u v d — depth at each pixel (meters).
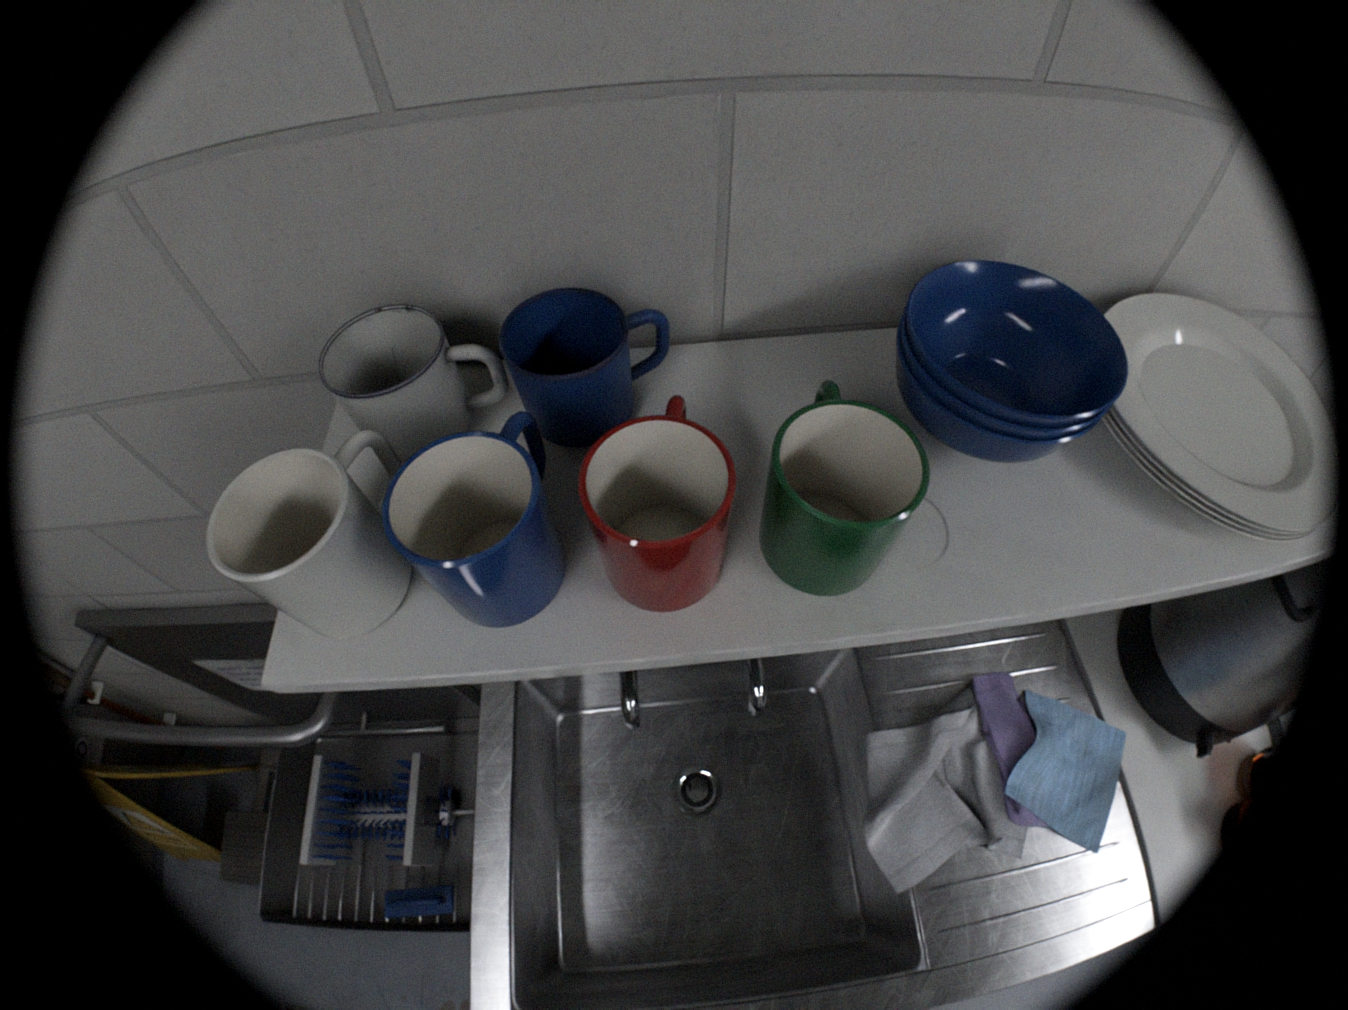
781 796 0.918
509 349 0.398
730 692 1.000
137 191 0.321
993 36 0.304
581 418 0.395
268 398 0.493
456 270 0.410
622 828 0.897
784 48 0.308
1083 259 0.446
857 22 0.298
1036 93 0.333
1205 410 0.410
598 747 0.969
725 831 0.891
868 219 0.406
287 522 0.342
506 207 0.374
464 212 0.374
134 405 0.477
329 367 0.385
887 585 0.361
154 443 0.523
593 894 0.843
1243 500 0.347
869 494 0.364
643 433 0.326
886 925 0.725
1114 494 0.393
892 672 0.813
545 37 0.293
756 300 0.459
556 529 0.341
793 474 0.369
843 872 0.850
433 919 1.264
